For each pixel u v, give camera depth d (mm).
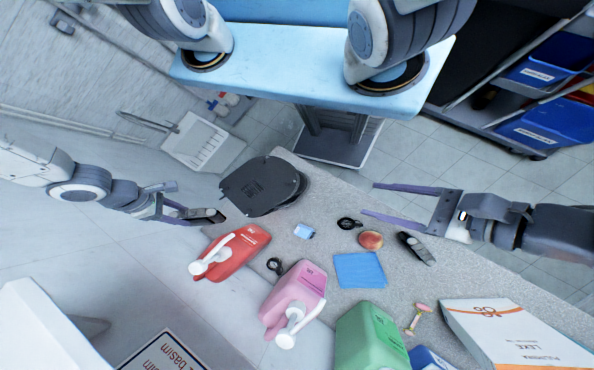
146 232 693
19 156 218
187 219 505
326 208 733
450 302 612
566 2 543
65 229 543
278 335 399
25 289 236
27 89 902
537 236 165
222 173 1873
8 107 879
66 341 214
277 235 778
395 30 194
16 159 219
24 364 221
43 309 228
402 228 667
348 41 278
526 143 1167
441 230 231
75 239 531
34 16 774
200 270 448
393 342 527
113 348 368
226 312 562
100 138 1260
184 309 507
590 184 1220
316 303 517
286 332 401
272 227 784
